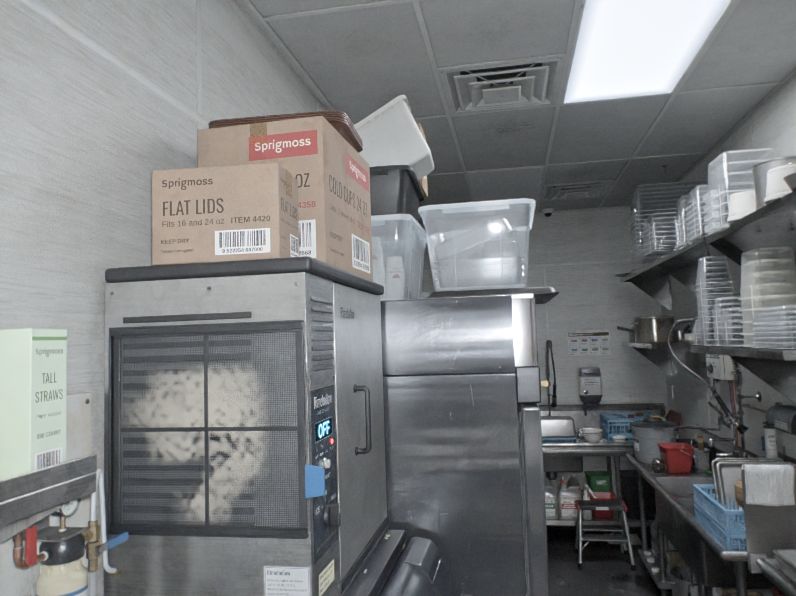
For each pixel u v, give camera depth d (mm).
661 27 2544
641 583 4581
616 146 4166
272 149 1601
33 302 1216
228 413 1313
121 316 1387
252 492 1293
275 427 1291
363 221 1918
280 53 2651
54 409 918
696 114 3604
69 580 1116
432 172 4655
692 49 2753
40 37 1269
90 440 1337
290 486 1279
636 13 2425
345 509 1532
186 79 1850
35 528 1049
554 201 5820
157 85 1688
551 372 6136
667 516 3906
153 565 1332
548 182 5089
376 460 1891
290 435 1286
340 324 1566
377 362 1970
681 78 3058
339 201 1684
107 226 1452
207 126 1963
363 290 1846
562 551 5315
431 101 3269
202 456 1324
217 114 2041
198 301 1356
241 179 1374
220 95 2069
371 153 2207
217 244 1368
